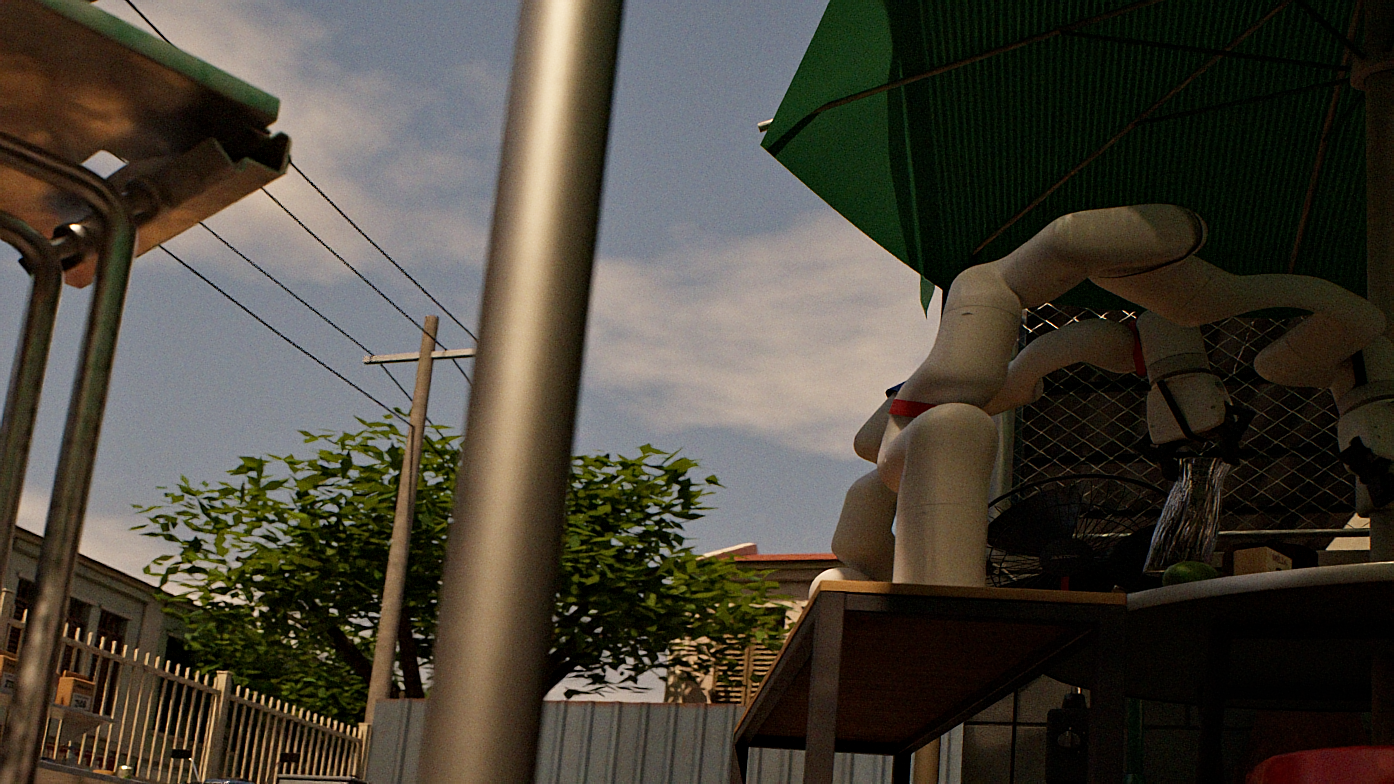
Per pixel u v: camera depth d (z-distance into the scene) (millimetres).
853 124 2244
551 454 607
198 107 1021
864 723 2260
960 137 2302
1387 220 1865
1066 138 2338
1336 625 1600
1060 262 1610
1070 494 2636
